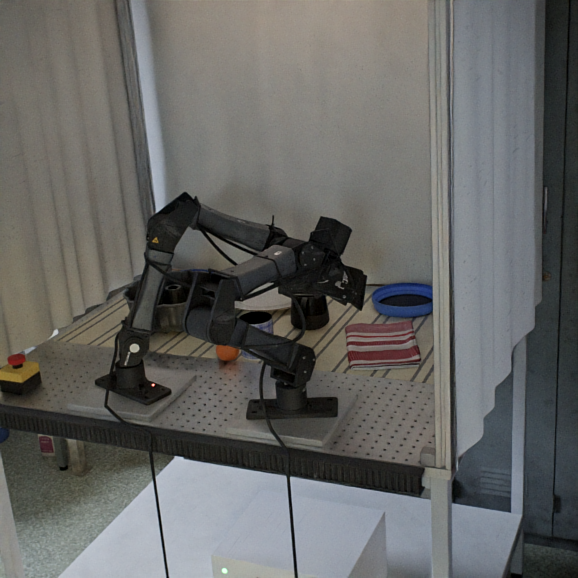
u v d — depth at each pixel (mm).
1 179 2353
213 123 2788
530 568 2903
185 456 2016
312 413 2011
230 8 2644
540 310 2711
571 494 2878
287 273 1910
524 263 2274
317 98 2626
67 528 3276
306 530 2437
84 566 2692
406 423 1992
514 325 2285
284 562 2321
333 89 2610
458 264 1699
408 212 2650
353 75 2562
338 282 2028
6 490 2371
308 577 2274
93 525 3282
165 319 2477
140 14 2761
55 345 2510
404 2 2457
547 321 2715
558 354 2756
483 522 2752
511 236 2145
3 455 3777
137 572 2650
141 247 2968
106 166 2772
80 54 2624
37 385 2286
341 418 2016
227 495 2978
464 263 1719
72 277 2660
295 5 2562
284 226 2823
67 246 2629
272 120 2705
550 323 2714
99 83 2700
